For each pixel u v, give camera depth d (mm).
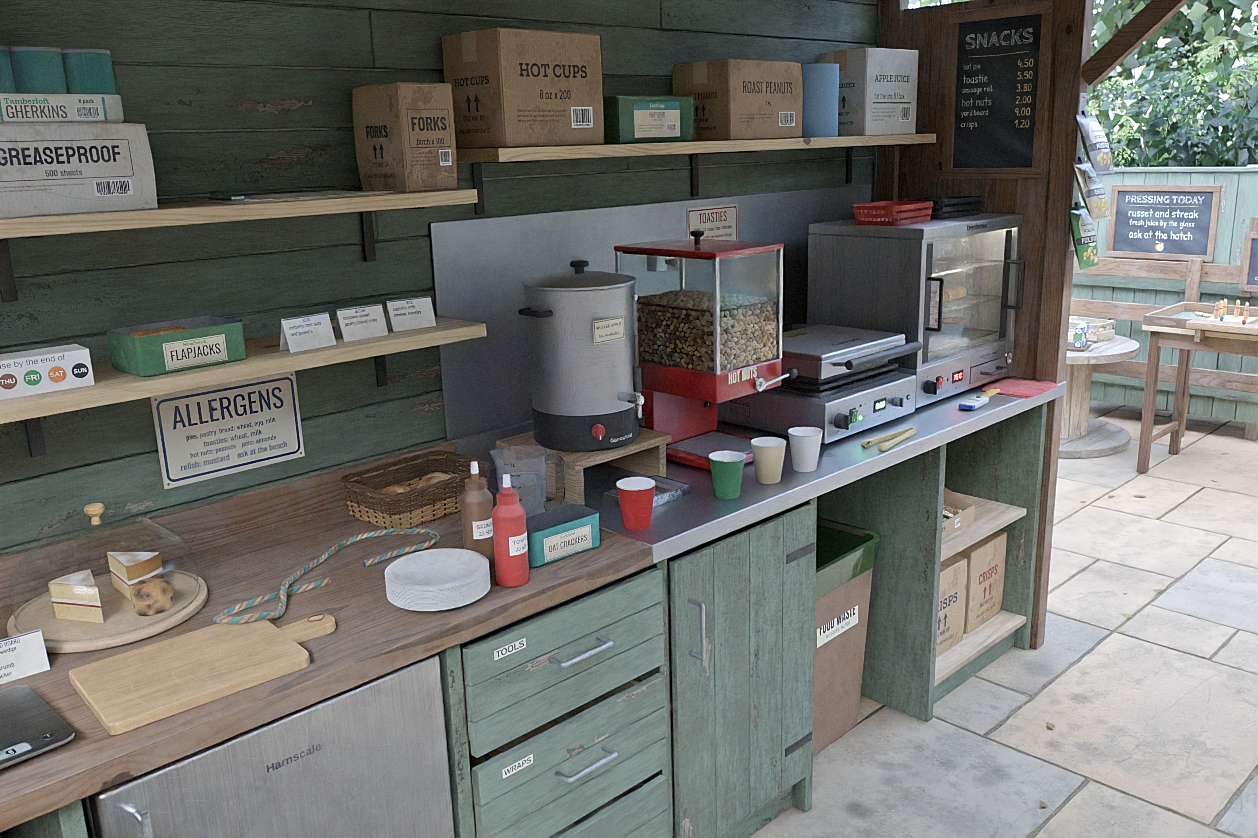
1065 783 2768
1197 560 4159
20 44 1781
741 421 2833
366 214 2267
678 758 2248
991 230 3095
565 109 2325
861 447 2658
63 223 1641
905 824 2626
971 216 3180
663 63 2819
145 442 2036
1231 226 5526
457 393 2514
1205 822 2596
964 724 3061
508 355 2602
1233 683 3233
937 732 3026
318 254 2219
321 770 1636
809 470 2475
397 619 1768
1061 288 3171
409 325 2194
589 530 2029
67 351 1716
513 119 2227
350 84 2207
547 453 2324
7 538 1893
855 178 3511
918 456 2909
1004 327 3286
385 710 1702
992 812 2661
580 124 2363
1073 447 5522
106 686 1538
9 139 1604
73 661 1657
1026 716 3092
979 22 3197
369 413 2369
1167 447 5632
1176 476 5157
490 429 2601
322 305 2248
